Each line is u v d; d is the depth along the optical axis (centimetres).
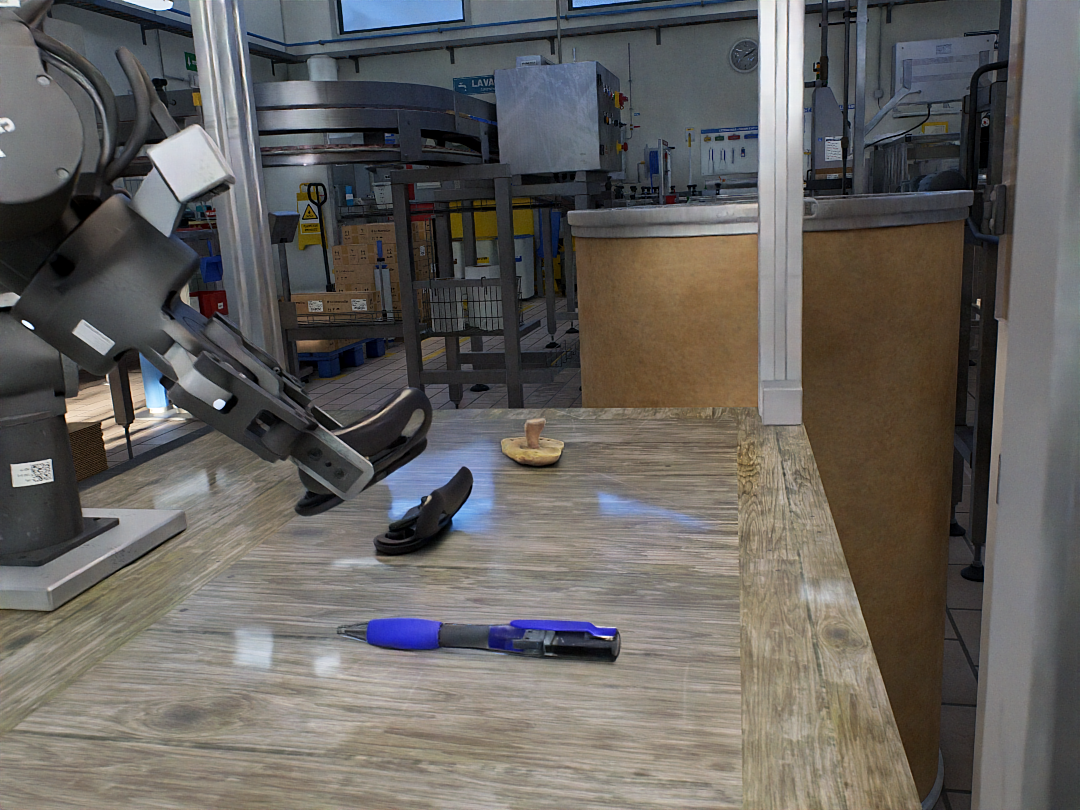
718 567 53.9
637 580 52.7
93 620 51.5
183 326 41.0
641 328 121.7
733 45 996.3
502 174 329.9
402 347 630.5
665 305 118.4
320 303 584.5
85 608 53.2
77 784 36.3
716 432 84.4
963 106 222.2
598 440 83.9
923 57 448.0
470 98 331.1
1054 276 7.0
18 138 34.2
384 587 53.7
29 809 34.9
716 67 1005.2
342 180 1086.8
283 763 36.9
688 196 781.3
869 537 120.1
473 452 82.1
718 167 1027.1
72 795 35.6
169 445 92.4
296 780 35.8
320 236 863.5
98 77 38.9
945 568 133.5
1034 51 7.5
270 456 41.6
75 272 39.0
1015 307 8.0
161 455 87.3
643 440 83.0
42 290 39.0
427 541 60.3
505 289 339.3
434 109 346.6
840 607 48.1
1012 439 8.1
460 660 44.5
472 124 335.2
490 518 64.5
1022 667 7.9
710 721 38.2
